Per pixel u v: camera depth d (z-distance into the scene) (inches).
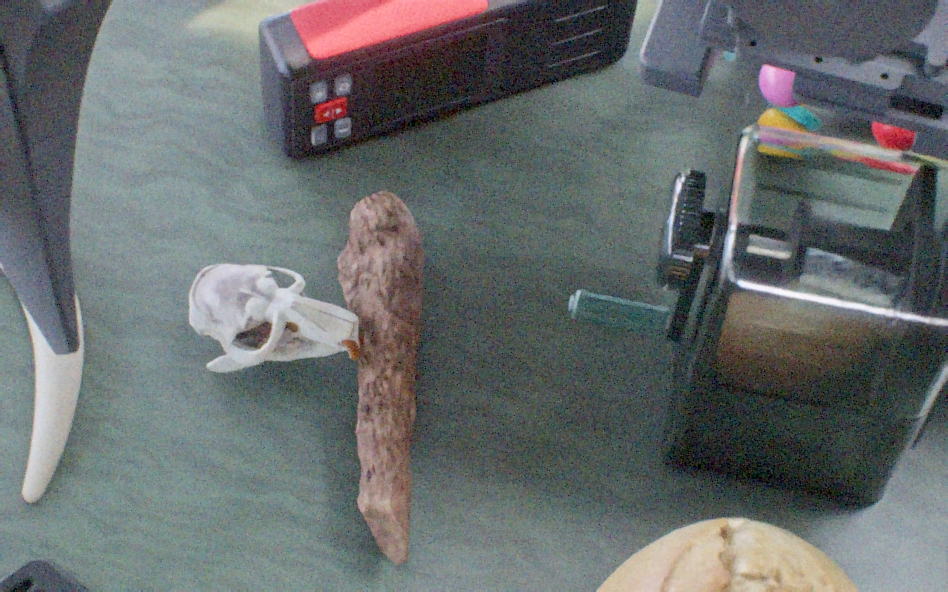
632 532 25.27
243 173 28.08
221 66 29.16
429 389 26.27
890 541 25.44
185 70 29.07
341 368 26.37
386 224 26.36
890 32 18.48
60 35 13.66
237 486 25.28
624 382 26.53
